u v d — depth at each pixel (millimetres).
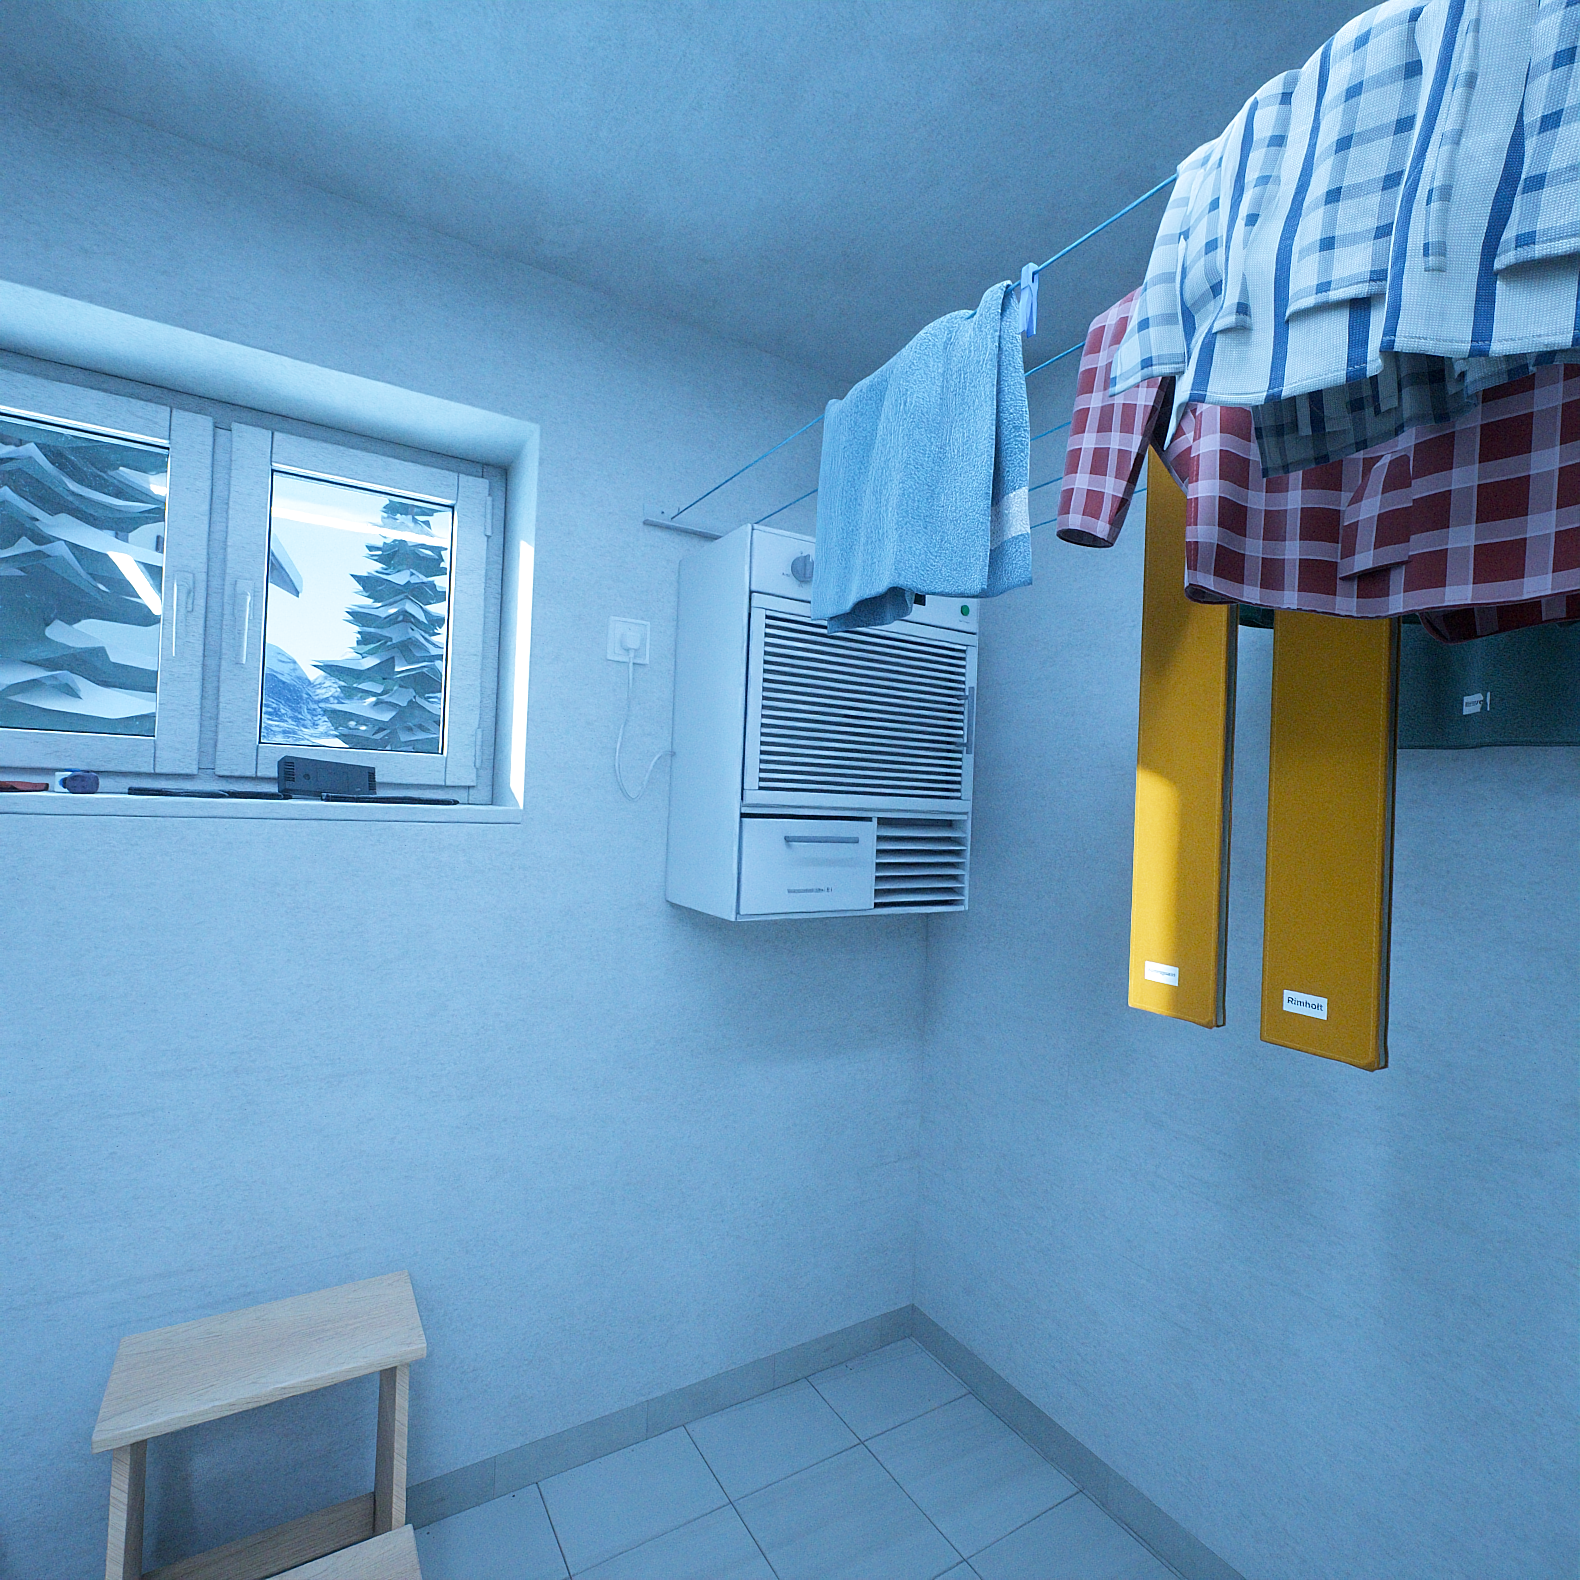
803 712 1563
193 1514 1296
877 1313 2002
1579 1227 1023
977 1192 1888
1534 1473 1049
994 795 1893
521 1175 1555
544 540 1563
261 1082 1337
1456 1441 1119
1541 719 965
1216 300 635
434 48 1097
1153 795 1053
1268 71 1082
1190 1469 1434
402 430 1602
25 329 1291
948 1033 1990
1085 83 1110
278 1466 1355
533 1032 1563
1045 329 1679
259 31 1083
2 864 1171
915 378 985
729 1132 1785
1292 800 909
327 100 1188
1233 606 994
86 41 1108
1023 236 1410
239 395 1484
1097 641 1668
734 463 1771
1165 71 1088
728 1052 1781
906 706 1694
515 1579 1381
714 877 1503
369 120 1220
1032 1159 1757
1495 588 615
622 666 1646
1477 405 613
